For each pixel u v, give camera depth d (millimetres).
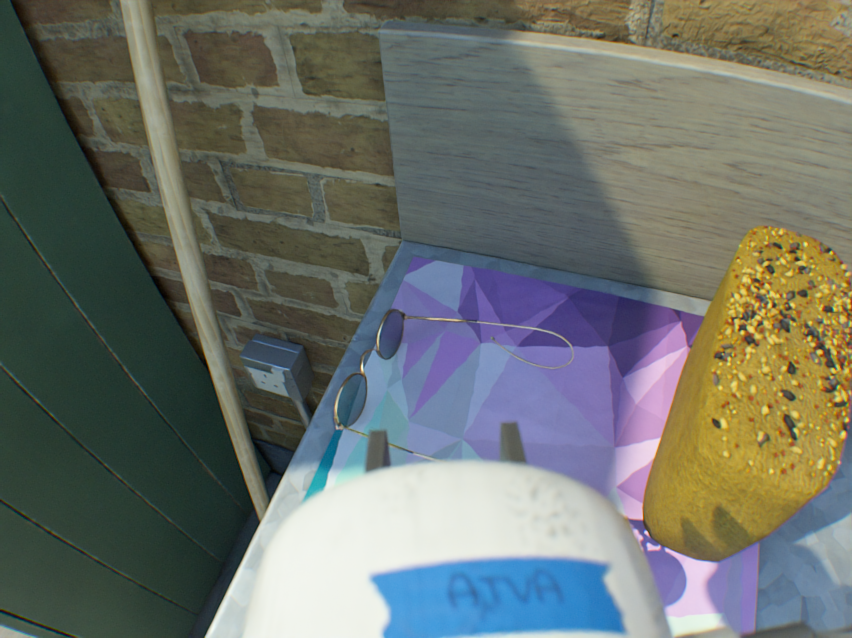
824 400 232
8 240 524
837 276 283
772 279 282
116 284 698
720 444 228
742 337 256
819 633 79
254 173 566
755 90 308
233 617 307
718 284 431
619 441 370
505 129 392
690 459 250
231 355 904
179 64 484
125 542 795
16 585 588
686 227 402
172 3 431
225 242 669
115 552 774
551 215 437
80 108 567
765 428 225
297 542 90
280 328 790
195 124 534
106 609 764
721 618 288
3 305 533
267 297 739
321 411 401
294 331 782
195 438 943
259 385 837
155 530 868
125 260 706
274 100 484
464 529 82
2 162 496
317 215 586
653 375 403
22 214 535
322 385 874
